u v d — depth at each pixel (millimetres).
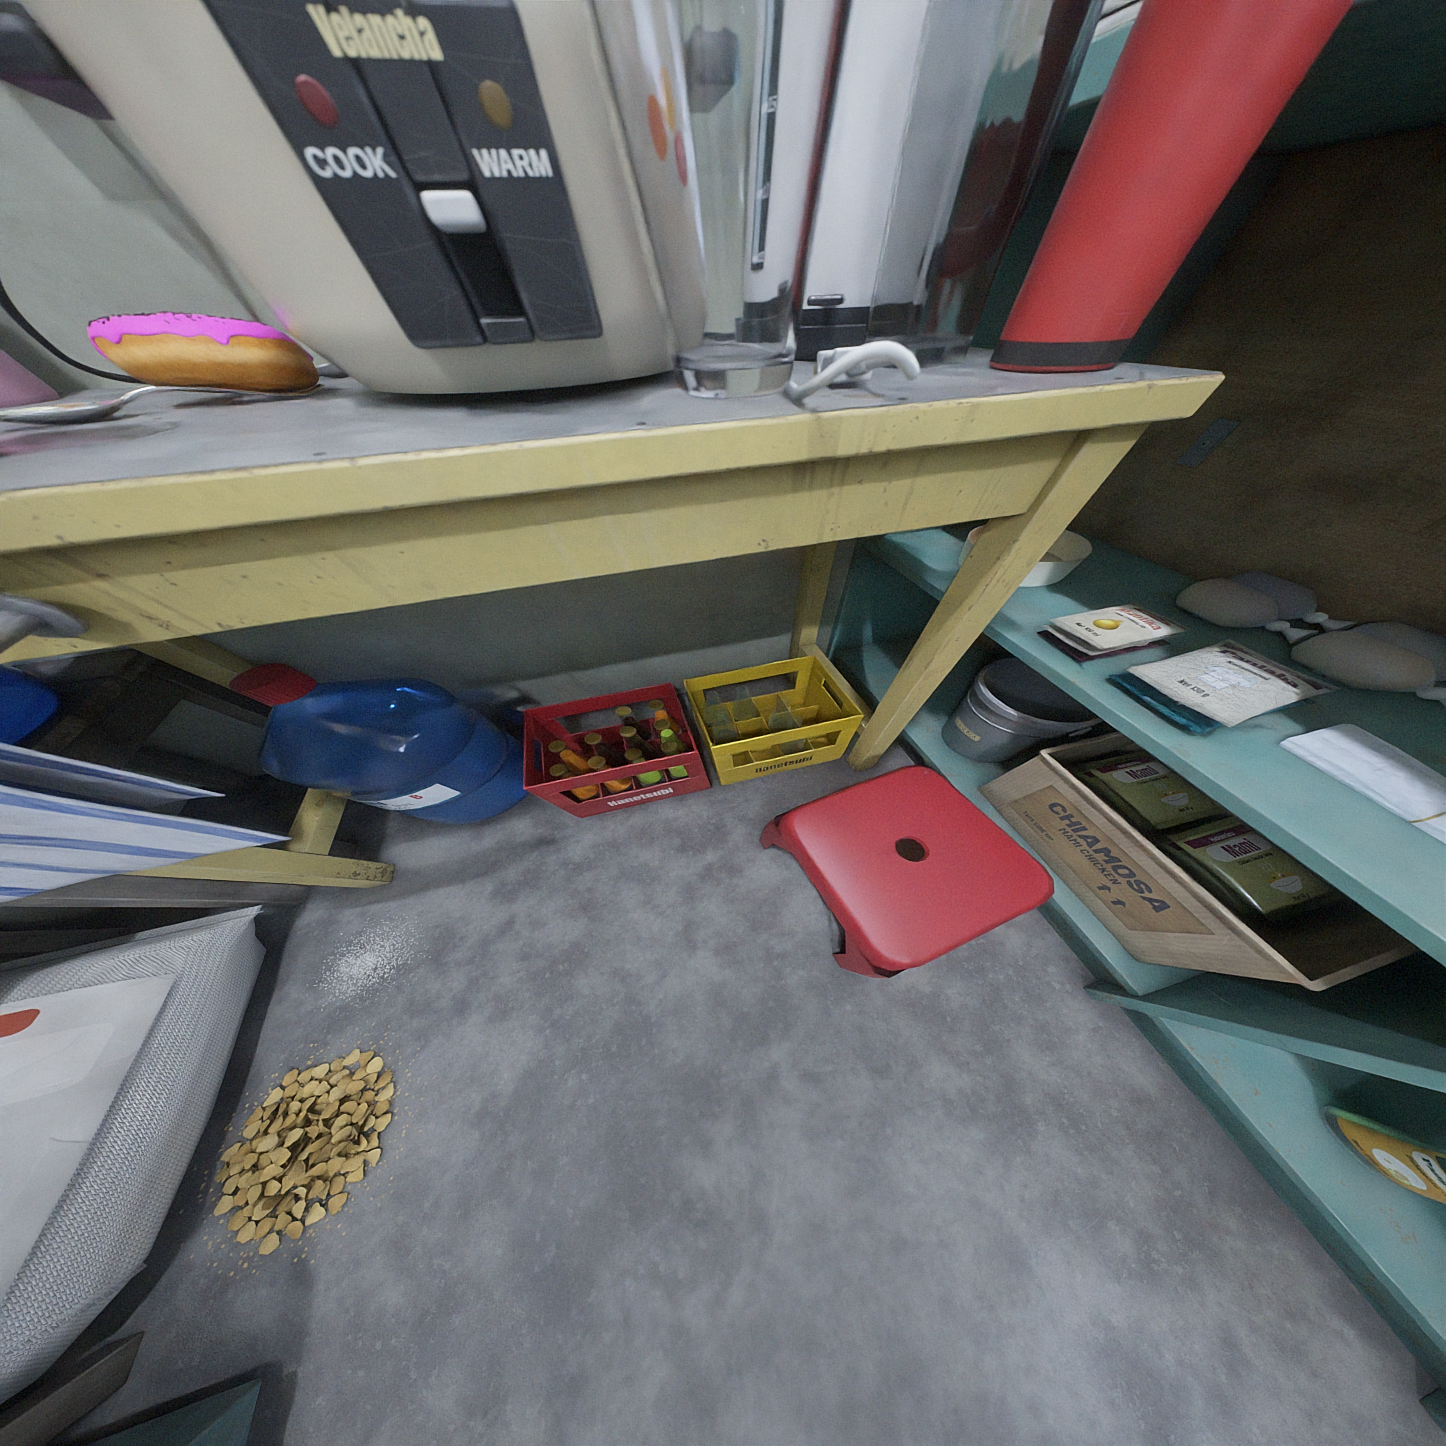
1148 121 164
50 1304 355
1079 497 295
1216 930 423
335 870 635
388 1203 467
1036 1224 441
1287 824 320
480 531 215
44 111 249
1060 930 626
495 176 142
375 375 213
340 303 176
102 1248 388
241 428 205
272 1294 426
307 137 127
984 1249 430
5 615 179
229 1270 438
